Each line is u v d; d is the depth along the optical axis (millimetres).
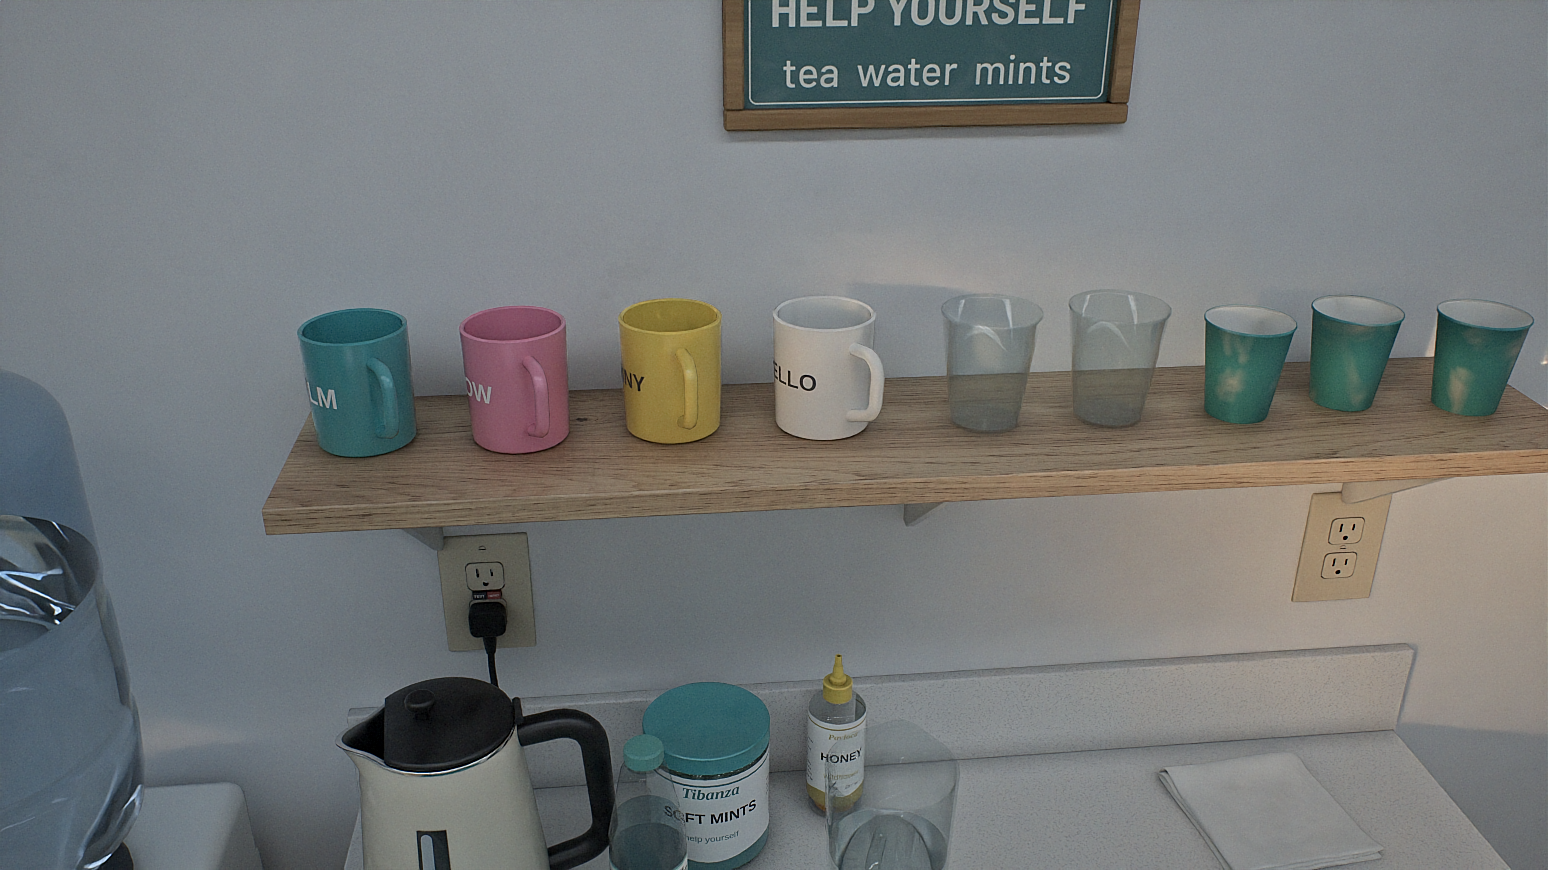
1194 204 1158
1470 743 1458
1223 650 1367
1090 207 1149
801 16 1050
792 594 1281
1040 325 1191
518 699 1097
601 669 1294
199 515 1179
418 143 1064
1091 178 1138
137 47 1012
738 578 1267
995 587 1304
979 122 1090
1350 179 1164
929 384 1180
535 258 1114
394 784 1031
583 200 1098
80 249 1070
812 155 1103
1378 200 1176
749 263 1137
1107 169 1136
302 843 1342
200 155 1050
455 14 1027
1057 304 1184
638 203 1104
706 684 1257
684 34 1051
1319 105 1133
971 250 1154
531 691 1296
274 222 1078
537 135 1072
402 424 1049
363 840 1090
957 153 1116
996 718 1350
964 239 1149
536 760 1310
